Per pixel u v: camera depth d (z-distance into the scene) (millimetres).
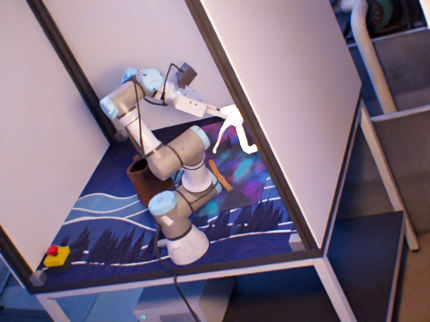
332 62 2794
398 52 3673
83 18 3196
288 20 2502
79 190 3257
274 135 2253
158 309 3143
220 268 2563
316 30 2710
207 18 2046
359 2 3595
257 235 2577
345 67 2909
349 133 2836
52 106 3201
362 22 3513
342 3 3668
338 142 2701
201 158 2438
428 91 3747
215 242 2638
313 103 2562
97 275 2763
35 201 3016
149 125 3429
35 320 4121
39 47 3193
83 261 2866
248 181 2834
